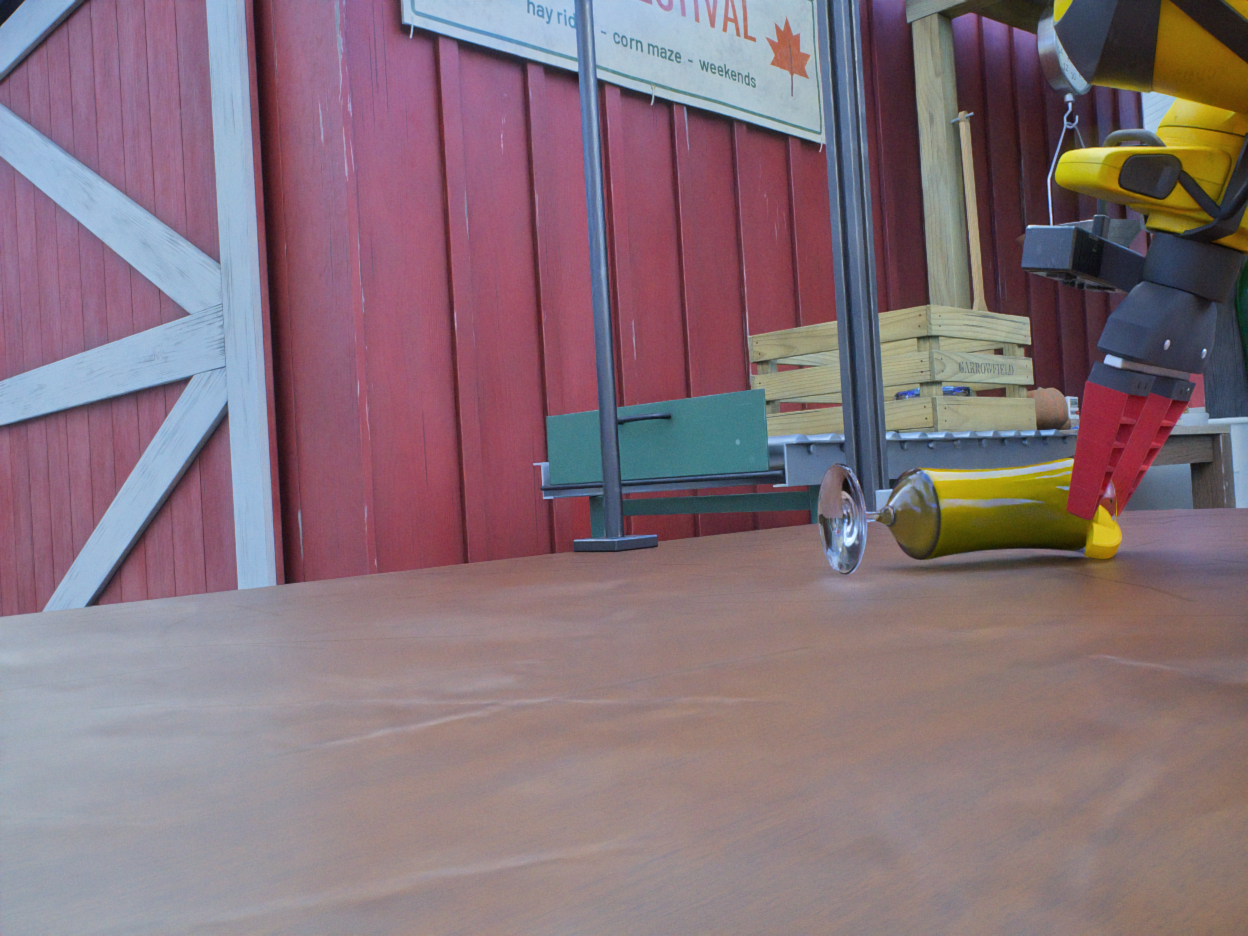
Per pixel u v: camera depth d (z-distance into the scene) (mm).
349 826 217
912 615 477
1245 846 177
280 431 2482
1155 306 629
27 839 221
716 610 539
